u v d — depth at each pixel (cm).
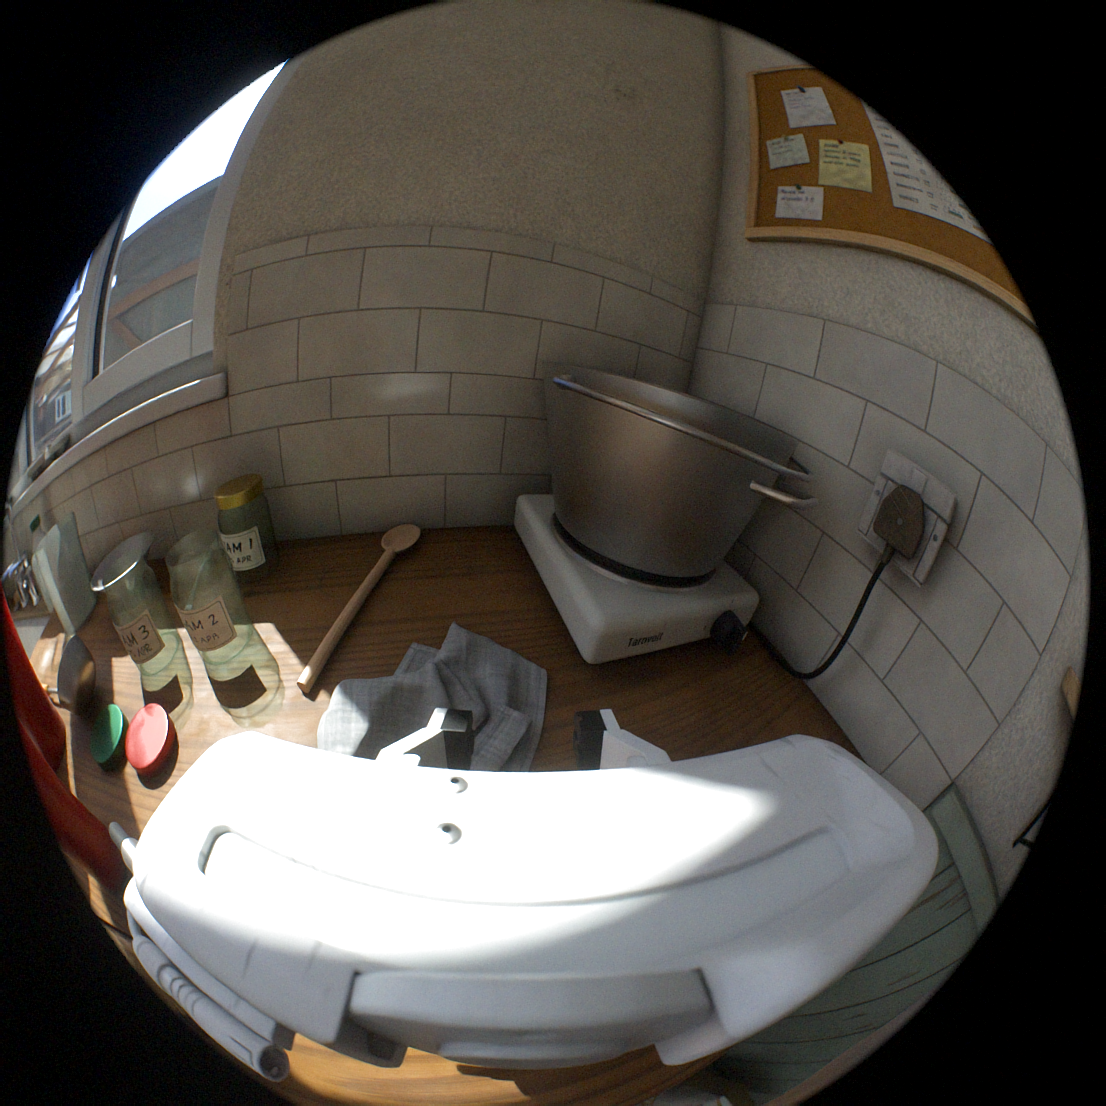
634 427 22.4
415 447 39.6
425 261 27.2
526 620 34.8
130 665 15.8
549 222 28.6
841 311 20.6
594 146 21.9
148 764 10.4
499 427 42.0
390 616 31.8
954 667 13.9
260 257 17.9
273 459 32.6
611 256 33.1
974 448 10.2
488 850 5.5
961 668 13.1
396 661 27.7
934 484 14.2
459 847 5.5
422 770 7.8
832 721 27.6
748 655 35.2
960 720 12.2
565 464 29.5
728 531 27.4
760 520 38.1
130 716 12.5
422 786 7.1
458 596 36.0
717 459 21.8
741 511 25.9
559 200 26.9
